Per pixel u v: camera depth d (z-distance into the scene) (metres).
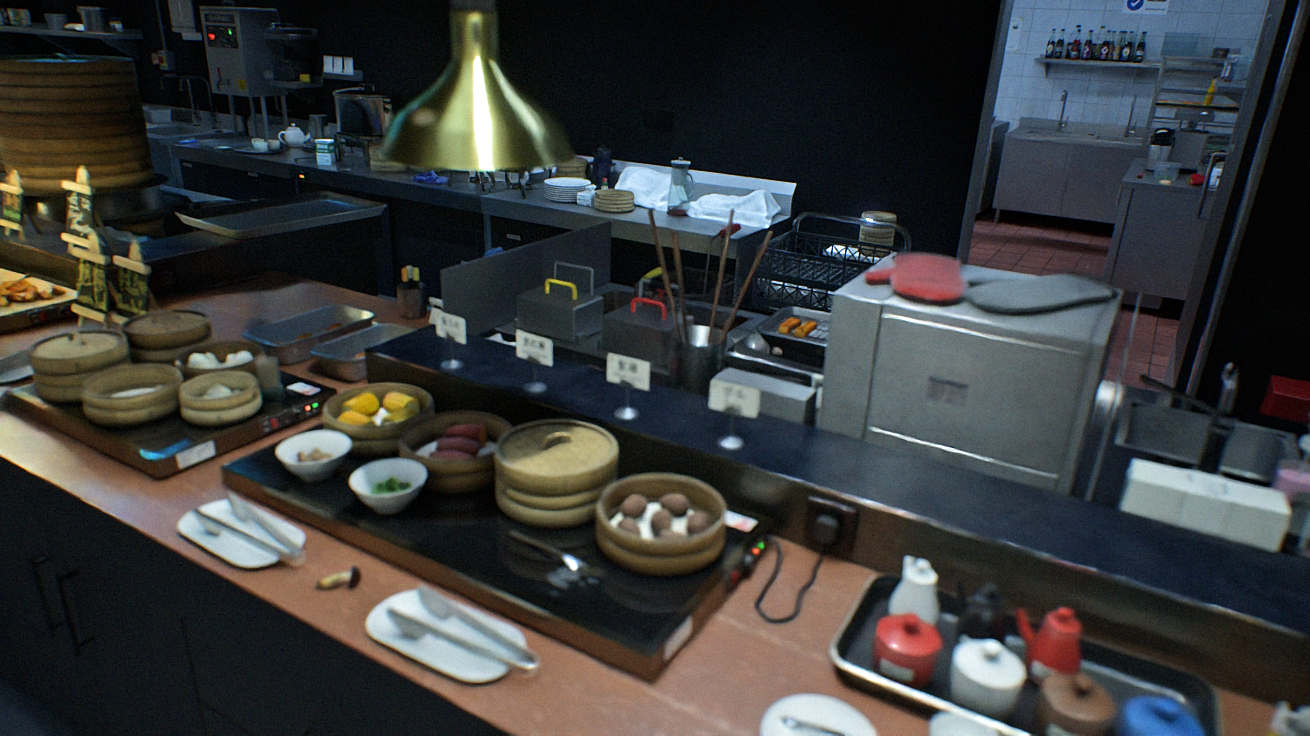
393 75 5.112
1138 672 1.180
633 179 4.188
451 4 1.202
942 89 3.554
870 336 1.563
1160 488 1.396
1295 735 1.038
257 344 1.949
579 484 1.384
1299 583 1.209
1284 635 1.116
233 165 5.181
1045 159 7.791
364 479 1.462
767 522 1.447
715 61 4.033
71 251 2.560
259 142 5.223
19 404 1.807
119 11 6.325
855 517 1.386
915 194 3.741
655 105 4.267
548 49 4.492
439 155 1.165
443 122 1.171
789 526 1.469
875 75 3.676
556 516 1.394
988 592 1.180
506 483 1.414
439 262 4.614
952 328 1.482
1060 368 1.408
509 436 1.501
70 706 1.937
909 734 1.080
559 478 1.368
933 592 1.226
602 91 4.400
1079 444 1.429
